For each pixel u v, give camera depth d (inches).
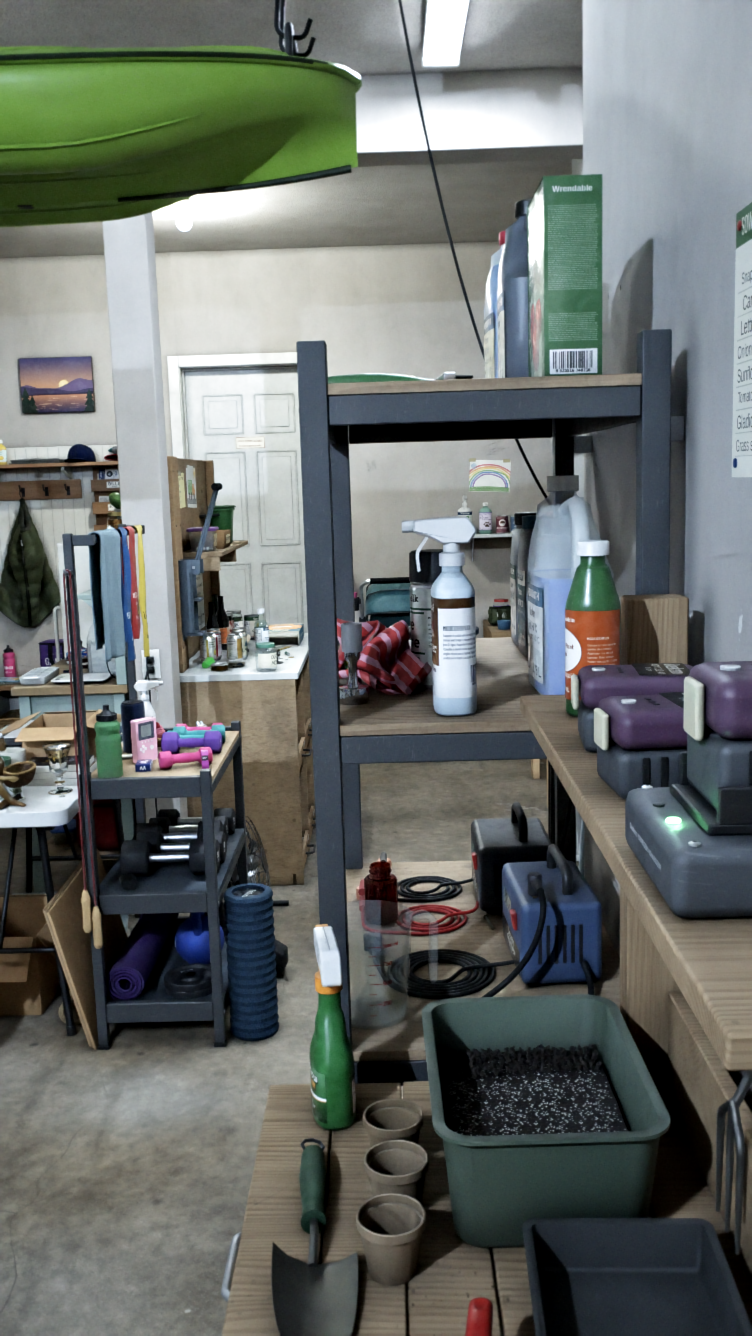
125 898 134.60
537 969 66.92
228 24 144.27
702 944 25.89
